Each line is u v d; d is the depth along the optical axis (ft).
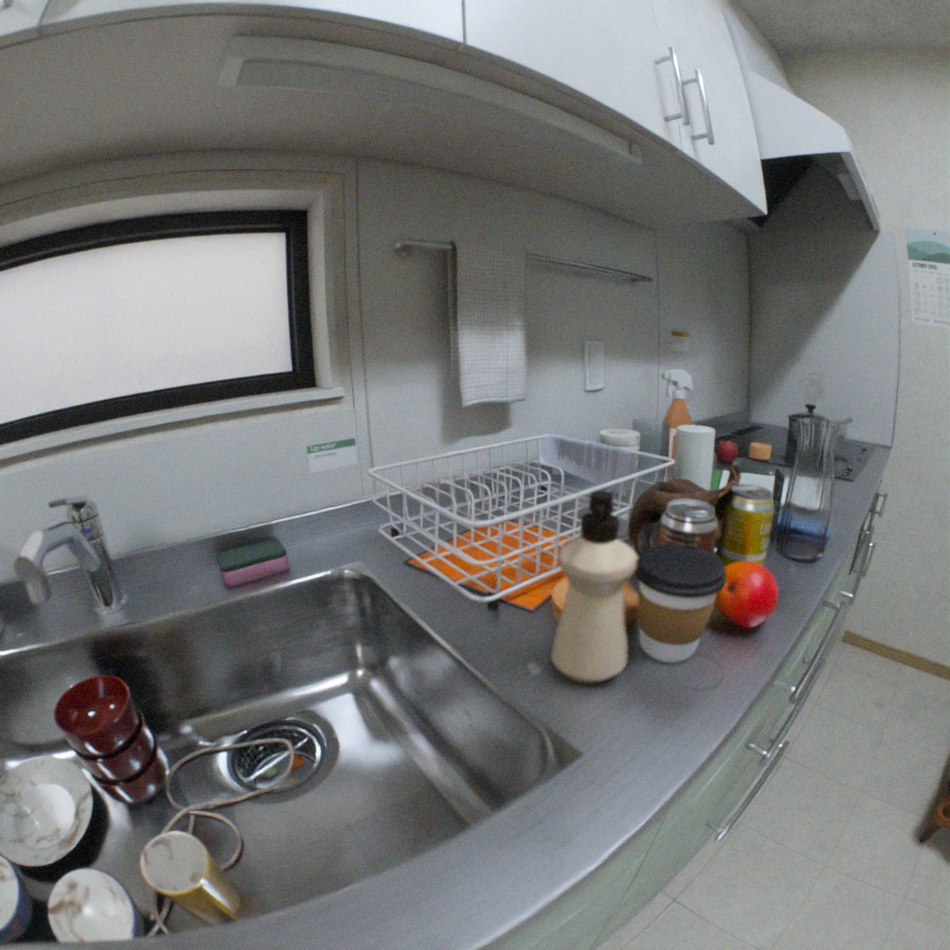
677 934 1.816
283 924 0.505
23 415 1.604
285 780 1.659
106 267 1.740
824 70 2.931
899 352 3.620
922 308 3.220
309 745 1.805
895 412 3.819
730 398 5.150
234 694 1.779
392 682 1.979
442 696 1.539
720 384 4.904
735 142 2.323
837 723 3.406
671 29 1.748
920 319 3.282
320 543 2.318
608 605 1.173
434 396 2.672
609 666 1.194
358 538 2.377
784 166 3.675
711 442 2.393
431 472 2.768
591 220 3.149
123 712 1.127
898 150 2.691
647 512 1.876
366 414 2.440
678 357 4.206
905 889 1.186
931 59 1.502
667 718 1.055
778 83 2.801
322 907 0.564
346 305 2.252
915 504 3.740
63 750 1.221
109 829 0.973
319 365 2.415
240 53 0.856
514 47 1.225
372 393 2.435
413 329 2.498
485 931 0.536
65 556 1.577
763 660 1.209
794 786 2.857
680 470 2.496
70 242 1.497
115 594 1.551
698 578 1.165
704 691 1.131
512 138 1.960
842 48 2.471
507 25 1.179
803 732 3.462
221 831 1.156
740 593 1.320
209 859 0.833
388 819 1.328
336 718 1.848
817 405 4.704
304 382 2.503
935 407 3.356
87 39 0.489
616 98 1.578
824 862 1.936
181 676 1.620
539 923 0.780
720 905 1.955
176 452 1.872
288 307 2.426
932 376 3.318
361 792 1.446
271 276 2.334
